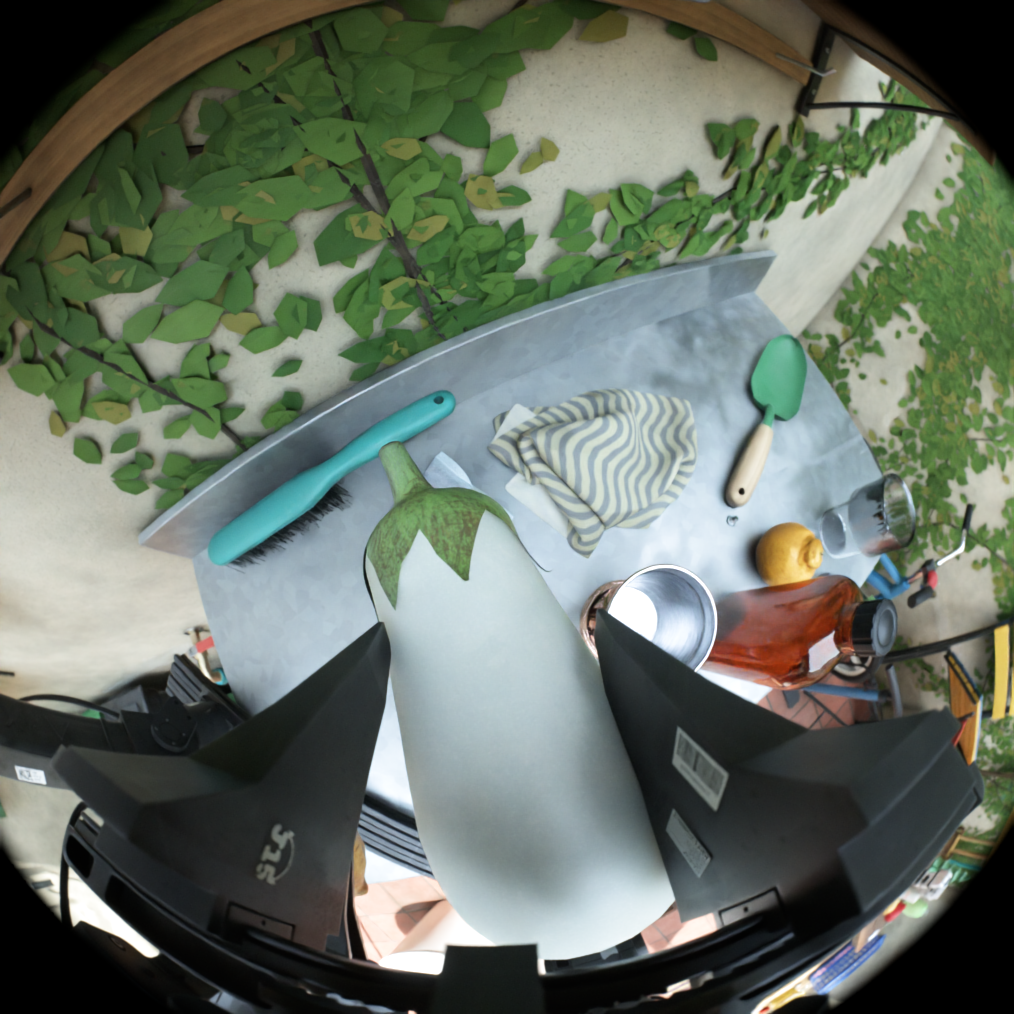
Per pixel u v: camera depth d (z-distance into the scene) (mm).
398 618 91
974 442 353
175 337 153
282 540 343
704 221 276
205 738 221
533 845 52
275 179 112
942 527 536
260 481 315
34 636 204
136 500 236
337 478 307
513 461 348
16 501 109
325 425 303
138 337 133
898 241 344
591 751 67
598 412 367
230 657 316
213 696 278
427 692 79
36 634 207
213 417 228
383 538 99
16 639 164
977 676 319
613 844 51
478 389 381
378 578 96
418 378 316
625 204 233
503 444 353
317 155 113
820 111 107
